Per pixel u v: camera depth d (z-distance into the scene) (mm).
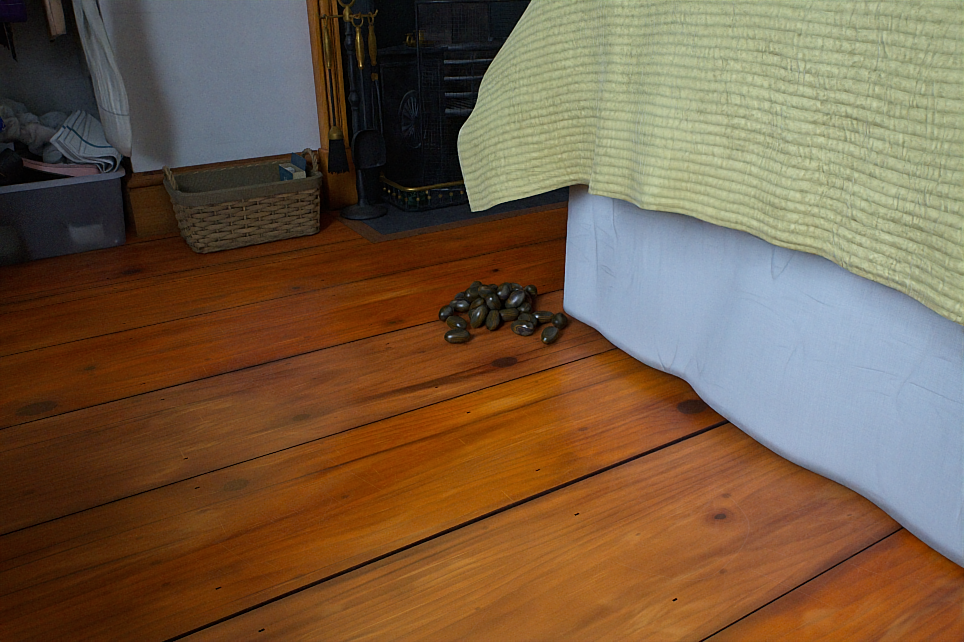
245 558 908
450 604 837
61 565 903
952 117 711
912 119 747
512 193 1263
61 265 1848
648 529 944
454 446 1116
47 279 1763
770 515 965
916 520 913
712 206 971
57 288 1711
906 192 768
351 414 1202
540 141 1239
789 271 994
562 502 995
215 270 1799
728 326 1103
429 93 2264
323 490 1026
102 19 1842
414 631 804
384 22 2255
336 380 1303
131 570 893
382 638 796
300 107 2148
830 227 860
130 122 1779
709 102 938
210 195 1841
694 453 1091
